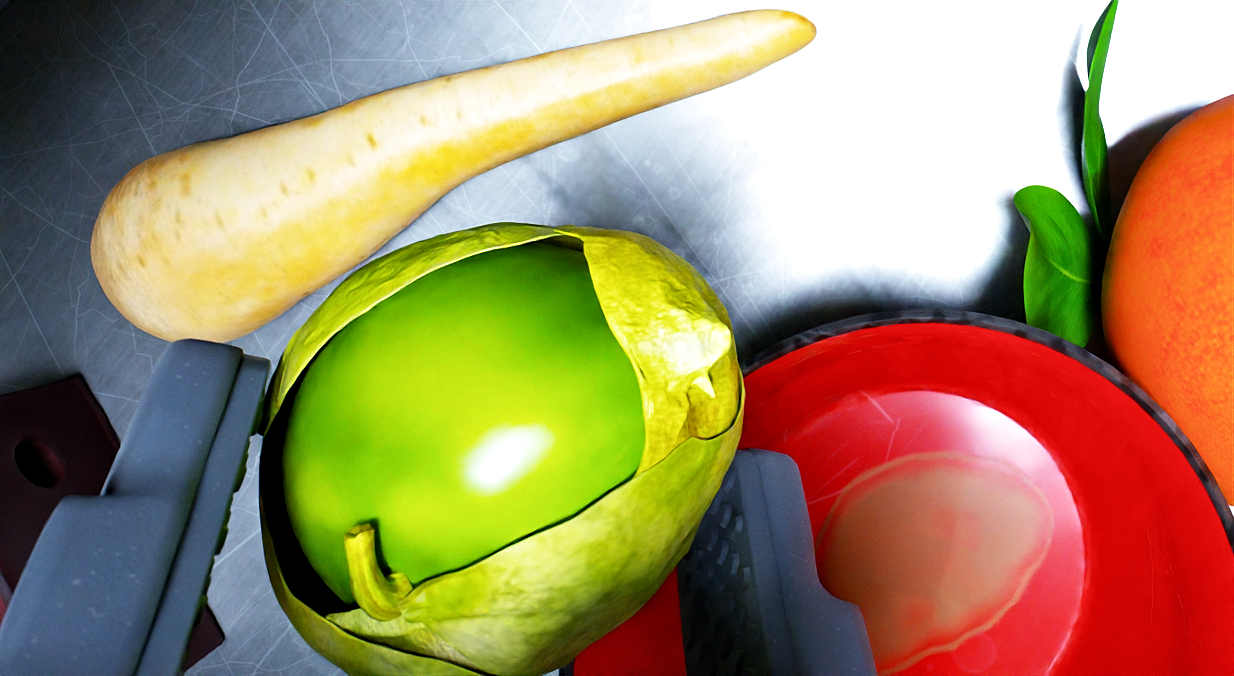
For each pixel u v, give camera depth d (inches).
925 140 13.25
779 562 6.20
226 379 5.47
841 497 12.25
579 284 6.04
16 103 12.49
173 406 5.23
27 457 11.37
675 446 5.80
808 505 12.26
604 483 5.62
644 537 5.74
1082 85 13.47
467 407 5.47
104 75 12.59
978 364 11.77
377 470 5.40
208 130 12.62
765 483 6.63
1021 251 13.21
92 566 4.46
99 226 10.90
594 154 12.93
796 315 12.93
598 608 5.70
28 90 12.51
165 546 4.66
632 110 12.41
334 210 11.33
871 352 11.37
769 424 11.68
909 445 12.41
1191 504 10.59
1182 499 10.72
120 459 5.06
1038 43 13.48
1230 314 9.85
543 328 5.74
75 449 11.63
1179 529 11.00
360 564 5.23
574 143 12.93
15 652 4.11
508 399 5.52
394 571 5.45
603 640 10.03
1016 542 12.35
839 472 12.32
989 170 13.28
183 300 10.88
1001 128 13.34
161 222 10.83
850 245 13.06
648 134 13.01
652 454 5.70
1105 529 12.23
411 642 5.53
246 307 11.20
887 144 13.21
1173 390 10.24
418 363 5.54
